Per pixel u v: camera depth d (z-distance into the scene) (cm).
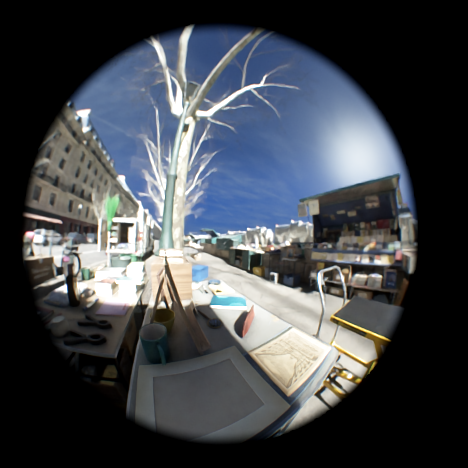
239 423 8.0
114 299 49.2
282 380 16.7
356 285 127.9
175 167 156.7
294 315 140.9
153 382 15.3
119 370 23.0
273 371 20.1
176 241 217.5
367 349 39.7
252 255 425.3
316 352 21.9
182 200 229.6
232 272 421.9
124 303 48.5
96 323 26.6
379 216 128.9
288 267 300.5
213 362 24.3
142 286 76.7
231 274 395.1
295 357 22.8
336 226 237.7
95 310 34.8
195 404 12.1
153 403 10.2
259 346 30.5
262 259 441.1
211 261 653.7
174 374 19.1
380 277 90.5
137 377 15.6
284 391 13.6
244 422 8.1
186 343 32.4
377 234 128.1
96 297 45.1
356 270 146.3
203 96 211.1
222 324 44.7
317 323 109.8
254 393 14.5
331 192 164.6
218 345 32.6
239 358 25.6
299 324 118.4
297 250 305.4
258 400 12.6
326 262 223.1
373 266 121.6
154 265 60.1
